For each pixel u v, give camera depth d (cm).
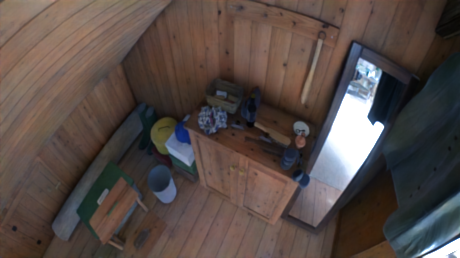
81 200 146.6
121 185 122.3
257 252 145.6
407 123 65.5
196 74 137.7
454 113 40.1
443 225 34.1
